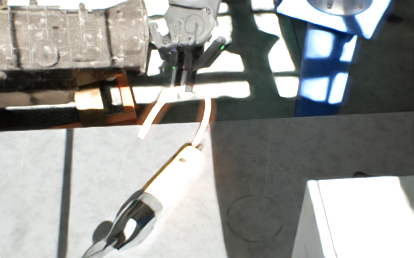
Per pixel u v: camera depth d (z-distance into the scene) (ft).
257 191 2.752
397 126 3.054
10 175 2.845
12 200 2.733
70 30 6.069
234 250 2.518
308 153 2.924
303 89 4.775
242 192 2.749
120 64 6.401
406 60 8.023
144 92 7.613
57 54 5.929
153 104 7.442
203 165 2.875
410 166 2.852
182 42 2.476
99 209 2.688
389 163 2.868
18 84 6.122
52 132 3.057
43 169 2.870
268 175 2.823
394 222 0.954
